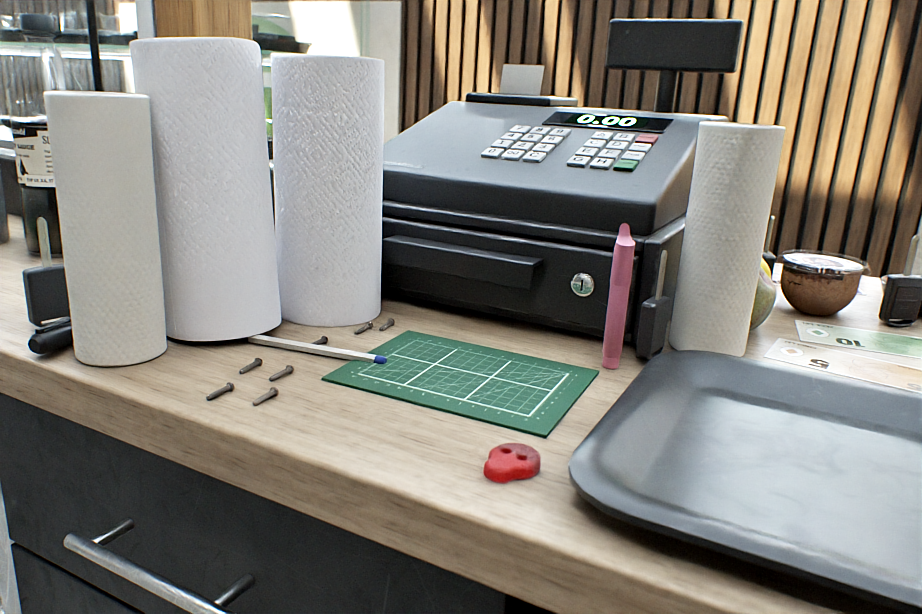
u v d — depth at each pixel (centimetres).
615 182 66.3
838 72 194.7
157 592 49.6
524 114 85.4
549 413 49.9
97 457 57.0
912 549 36.3
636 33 88.2
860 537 37.0
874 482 42.6
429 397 51.4
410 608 44.3
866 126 196.2
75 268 52.0
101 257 51.6
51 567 65.1
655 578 33.7
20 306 66.9
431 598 43.3
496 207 69.2
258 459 44.8
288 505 44.5
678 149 71.5
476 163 73.6
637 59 88.8
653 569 34.3
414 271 71.9
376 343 62.2
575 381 55.6
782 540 33.5
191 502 52.5
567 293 64.5
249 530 50.1
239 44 55.3
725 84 208.8
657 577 33.7
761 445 46.5
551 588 36.4
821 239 208.2
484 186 69.3
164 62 53.3
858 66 193.7
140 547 57.2
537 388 54.0
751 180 57.6
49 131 50.0
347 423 47.3
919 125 190.4
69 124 48.7
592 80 226.9
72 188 50.1
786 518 38.4
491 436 46.6
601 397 53.5
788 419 50.5
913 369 62.5
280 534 48.6
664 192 64.3
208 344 59.9
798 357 64.0
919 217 195.4
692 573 34.2
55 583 65.3
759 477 42.5
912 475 43.6
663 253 59.0
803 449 46.2
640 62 88.8
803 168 204.4
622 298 57.1
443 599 42.8
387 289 75.6
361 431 46.4
